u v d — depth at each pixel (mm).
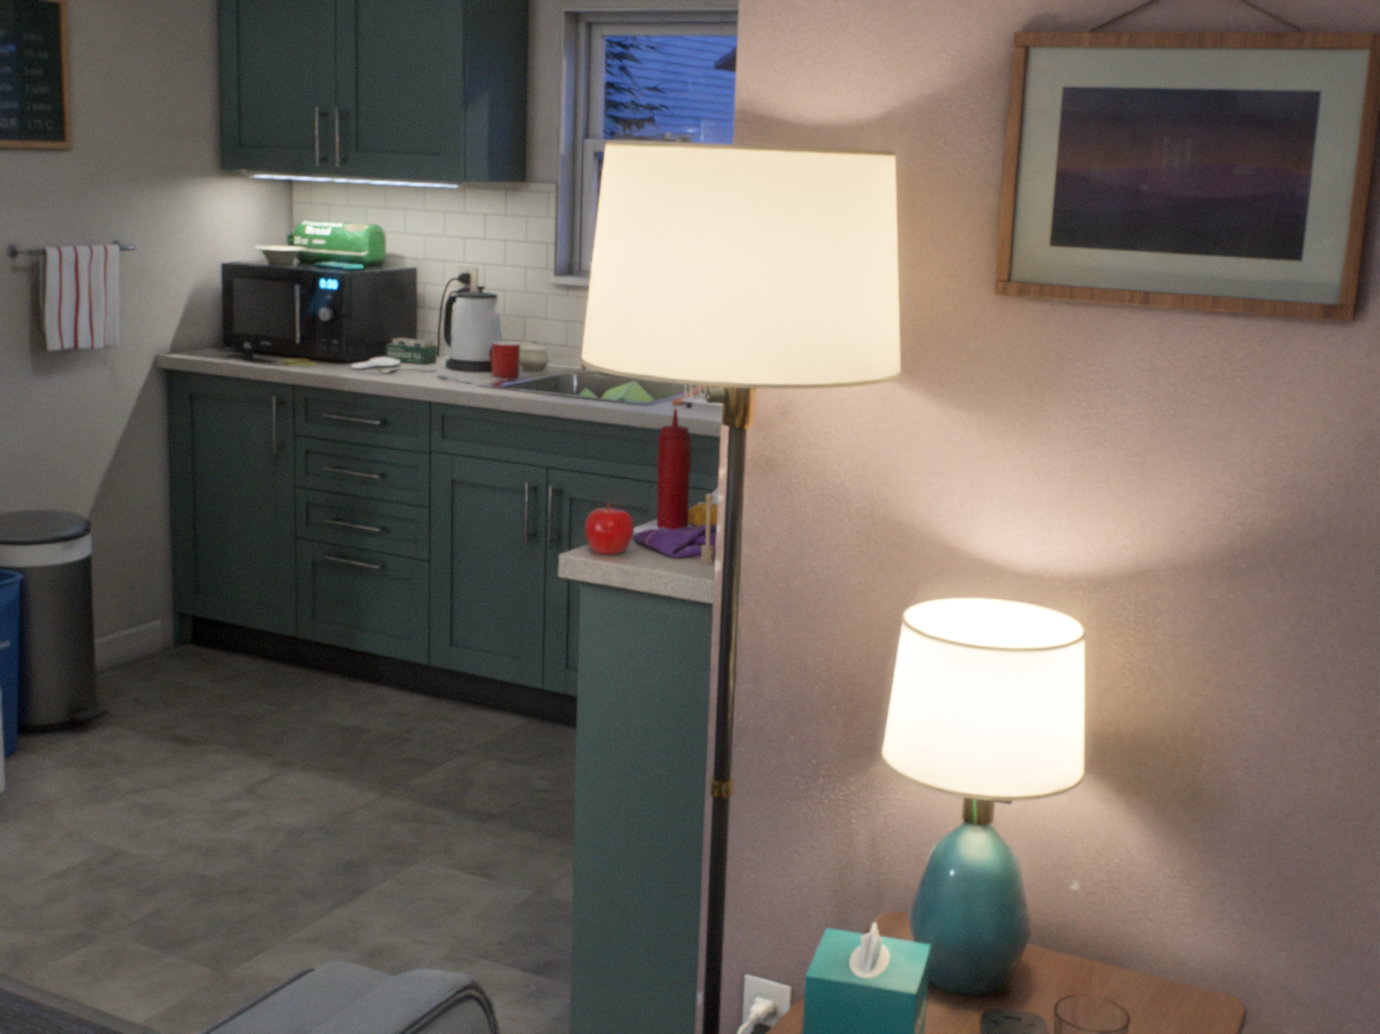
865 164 1772
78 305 4527
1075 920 2066
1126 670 1982
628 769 2704
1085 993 1952
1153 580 1949
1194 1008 1926
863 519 2108
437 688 4754
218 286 5106
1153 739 1981
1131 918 2031
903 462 2070
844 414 2096
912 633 1860
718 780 2027
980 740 1809
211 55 4954
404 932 3325
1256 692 1915
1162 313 1892
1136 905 2025
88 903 3398
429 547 4611
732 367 1747
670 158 1746
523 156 4909
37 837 3705
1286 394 1844
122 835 3733
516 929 3356
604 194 1846
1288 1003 1958
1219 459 1890
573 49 4856
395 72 4701
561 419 4334
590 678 2709
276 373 4707
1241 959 1976
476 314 4779
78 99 4538
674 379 1763
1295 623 1881
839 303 1768
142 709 4555
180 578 5074
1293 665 1890
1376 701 1855
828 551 2139
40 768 4106
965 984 1922
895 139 2005
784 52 2052
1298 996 1951
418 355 4903
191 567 5045
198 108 4936
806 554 2154
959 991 1930
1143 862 2012
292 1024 1471
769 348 1746
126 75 4676
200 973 3131
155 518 4998
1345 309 1786
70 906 3381
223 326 5026
